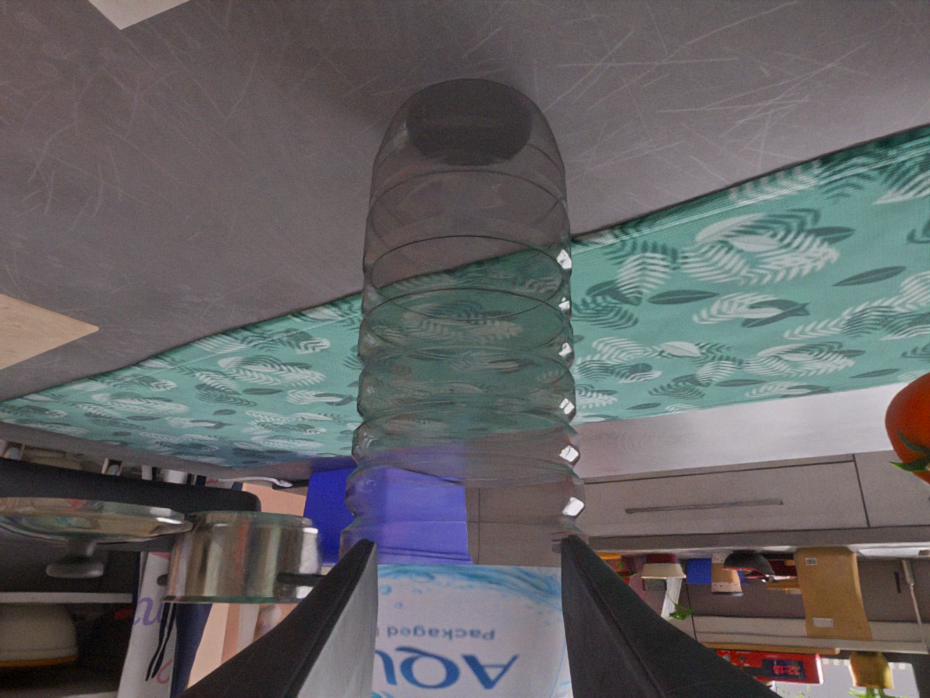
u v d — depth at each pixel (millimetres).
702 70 183
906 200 239
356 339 378
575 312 338
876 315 335
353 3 164
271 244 278
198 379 455
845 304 324
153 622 1439
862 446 623
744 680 58
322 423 568
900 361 399
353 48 177
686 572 2179
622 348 385
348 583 81
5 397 509
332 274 303
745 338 368
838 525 1473
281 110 201
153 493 796
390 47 177
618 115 200
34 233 272
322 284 313
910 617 1804
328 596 77
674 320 345
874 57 177
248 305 338
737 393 466
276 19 169
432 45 176
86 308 345
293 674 60
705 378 436
